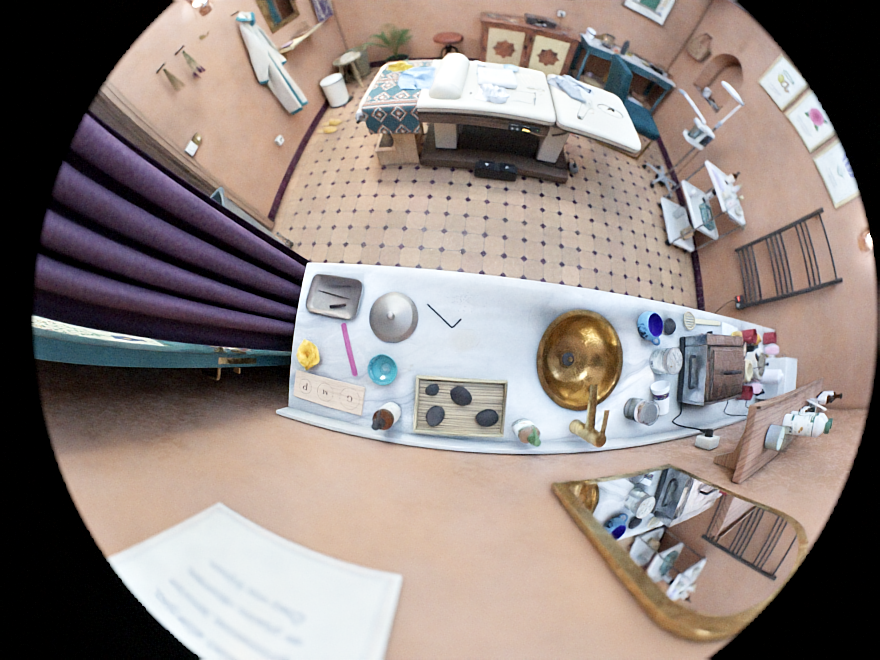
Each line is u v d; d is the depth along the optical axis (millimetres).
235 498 228
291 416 664
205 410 478
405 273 798
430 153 1743
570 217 1777
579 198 1805
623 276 1717
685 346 722
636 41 1088
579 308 784
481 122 1229
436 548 260
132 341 312
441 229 1754
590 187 1825
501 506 385
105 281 121
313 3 761
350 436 653
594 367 844
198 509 156
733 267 1217
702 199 1378
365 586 162
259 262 705
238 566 110
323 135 1918
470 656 80
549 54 1543
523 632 108
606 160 1882
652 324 768
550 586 176
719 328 775
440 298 787
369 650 73
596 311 783
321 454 494
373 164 1845
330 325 774
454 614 140
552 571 204
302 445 512
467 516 350
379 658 65
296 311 824
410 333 760
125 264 164
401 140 1568
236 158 1128
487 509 375
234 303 517
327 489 359
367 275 797
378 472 474
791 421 208
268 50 753
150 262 229
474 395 740
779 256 701
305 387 734
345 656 57
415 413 712
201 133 724
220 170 1025
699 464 410
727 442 480
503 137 1580
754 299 996
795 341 565
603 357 824
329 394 732
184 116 521
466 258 1723
